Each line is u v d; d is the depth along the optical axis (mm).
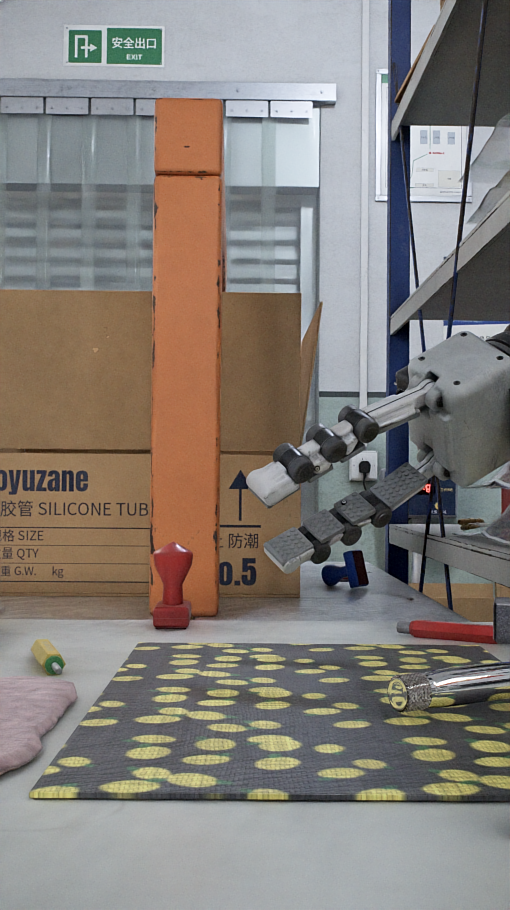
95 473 1334
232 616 1143
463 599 3106
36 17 3788
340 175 3798
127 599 1302
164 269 1141
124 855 316
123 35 3791
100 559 1332
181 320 1140
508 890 291
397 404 682
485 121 1876
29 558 1330
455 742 447
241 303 1322
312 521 711
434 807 365
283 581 1336
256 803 368
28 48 3785
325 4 3811
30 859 311
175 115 1145
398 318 1801
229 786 380
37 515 1332
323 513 715
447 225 3802
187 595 1134
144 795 370
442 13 1439
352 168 3800
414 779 391
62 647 713
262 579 1336
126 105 3751
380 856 316
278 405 1335
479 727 476
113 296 1318
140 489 1335
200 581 1135
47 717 471
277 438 1339
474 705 523
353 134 3802
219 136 1146
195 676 596
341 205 3796
